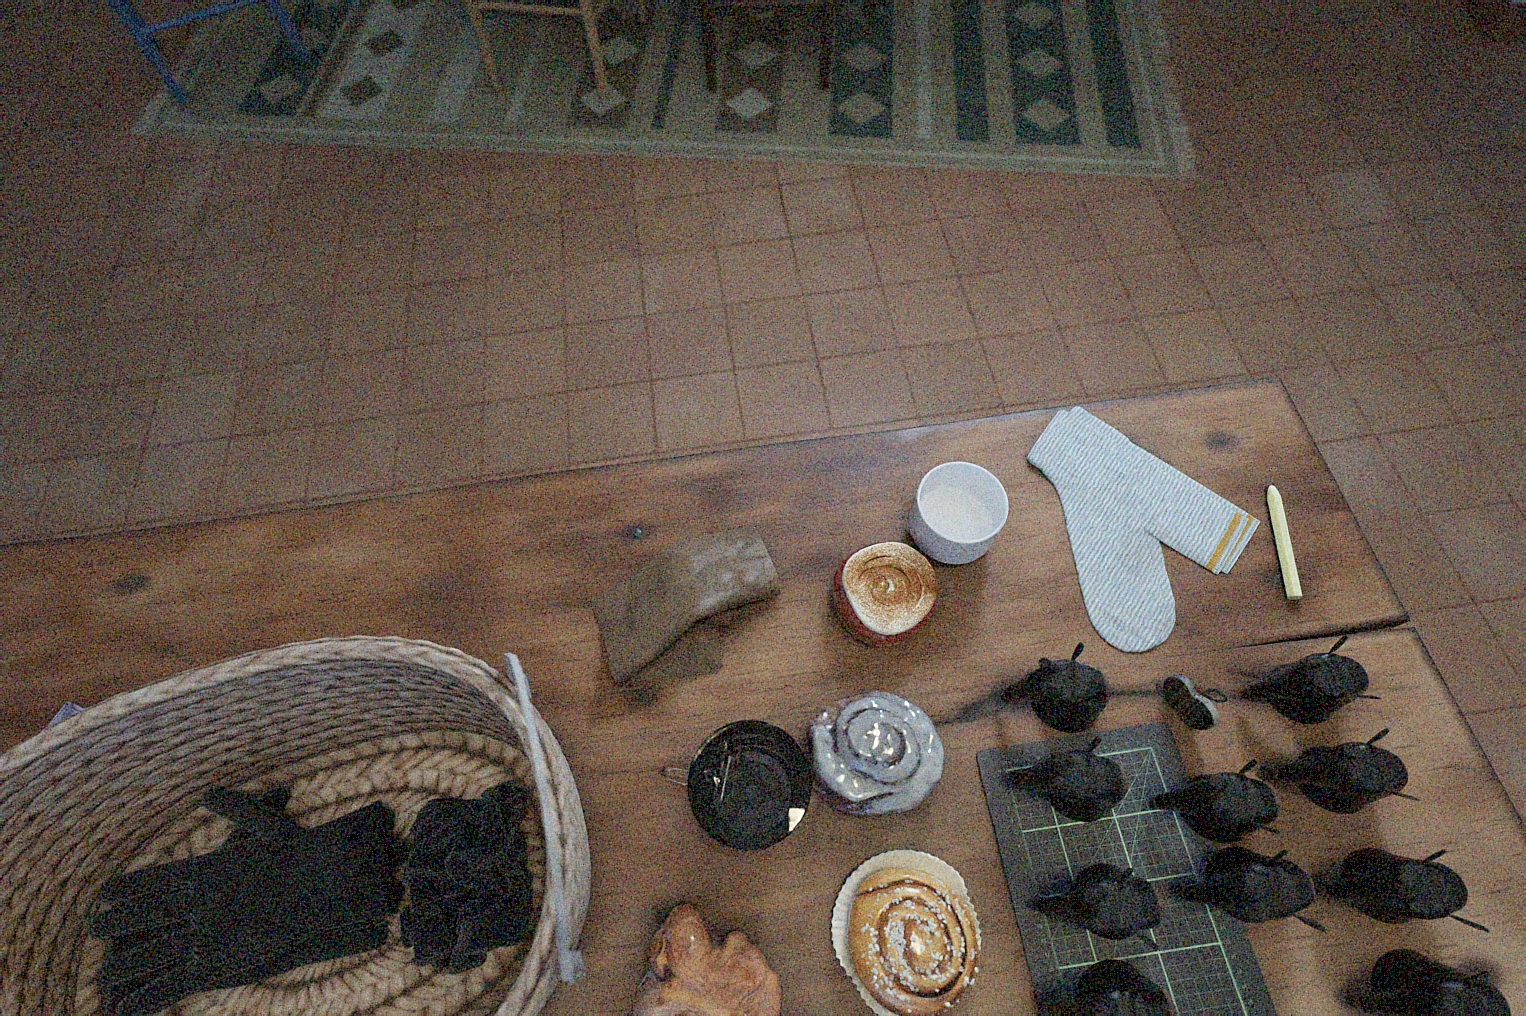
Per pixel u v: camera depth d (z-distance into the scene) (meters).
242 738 0.609
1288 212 1.972
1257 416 0.800
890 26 2.360
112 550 0.772
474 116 2.233
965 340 1.824
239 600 0.745
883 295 1.892
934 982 0.557
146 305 1.952
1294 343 1.789
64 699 0.707
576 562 0.752
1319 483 0.763
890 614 0.681
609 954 0.601
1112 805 0.545
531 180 2.110
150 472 1.730
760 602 0.728
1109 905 0.531
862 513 0.765
